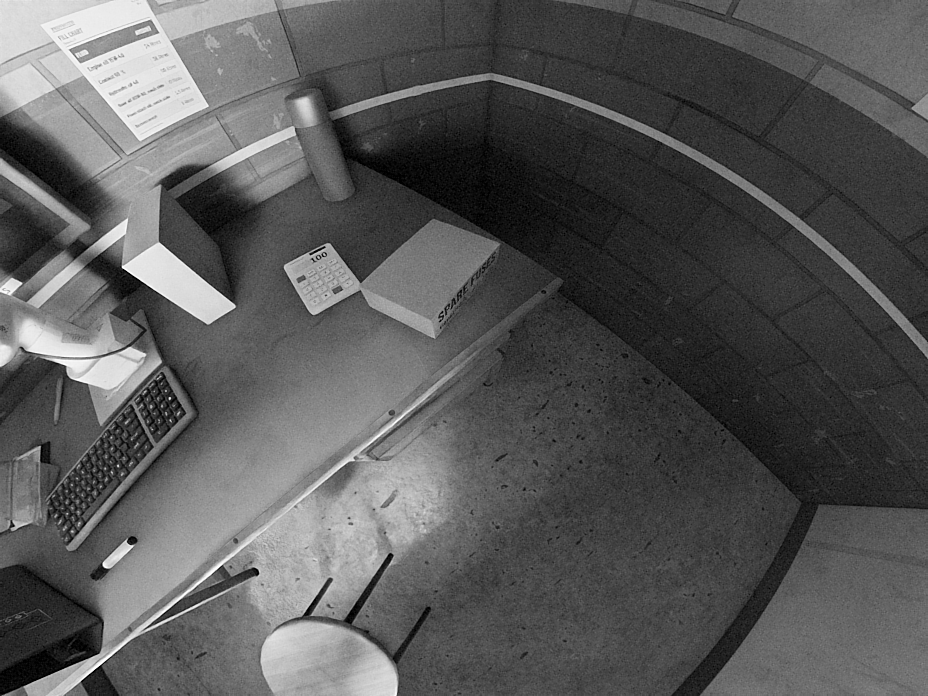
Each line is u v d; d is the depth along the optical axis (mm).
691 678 669
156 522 304
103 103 211
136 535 289
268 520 333
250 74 337
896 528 518
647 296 1010
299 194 595
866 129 241
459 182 1049
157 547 288
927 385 375
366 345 442
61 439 329
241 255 514
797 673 431
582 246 1060
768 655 549
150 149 317
